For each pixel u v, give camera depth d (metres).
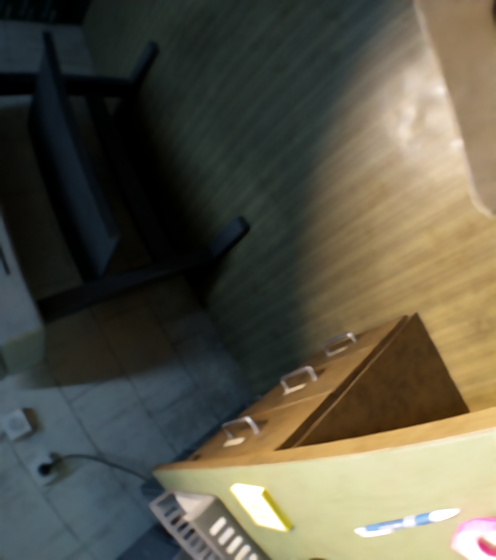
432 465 0.257
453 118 0.419
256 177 1.117
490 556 0.258
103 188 1.249
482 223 0.871
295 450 0.369
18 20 0.898
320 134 0.960
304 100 0.936
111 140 1.057
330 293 1.167
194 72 1.056
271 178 1.093
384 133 0.884
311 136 0.975
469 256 0.920
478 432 0.228
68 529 0.741
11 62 0.887
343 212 1.030
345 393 0.655
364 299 1.118
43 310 0.716
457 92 0.398
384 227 0.993
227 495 0.473
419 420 0.833
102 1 1.112
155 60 1.111
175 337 1.354
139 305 1.260
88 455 0.899
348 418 0.634
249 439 0.605
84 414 0.940
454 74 0.390
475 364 1.035
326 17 0.803
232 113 1.058
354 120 0.902
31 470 0.709
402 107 0.835
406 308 1.065
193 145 1.187
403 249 0.995
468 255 0.920
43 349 0.737
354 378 0.700
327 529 0.375
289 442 0.509
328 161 0.985
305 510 0.377
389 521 0.306
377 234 1.011
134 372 1.152
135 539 0.902
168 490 0.609
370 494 0.307
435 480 0.263
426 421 0.858
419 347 0.979
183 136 1.193
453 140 0.818
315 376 0.808
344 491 0.323
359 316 1.152
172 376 1.280
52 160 0.852
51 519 0.712
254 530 0.489
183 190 1.301
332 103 0.907
